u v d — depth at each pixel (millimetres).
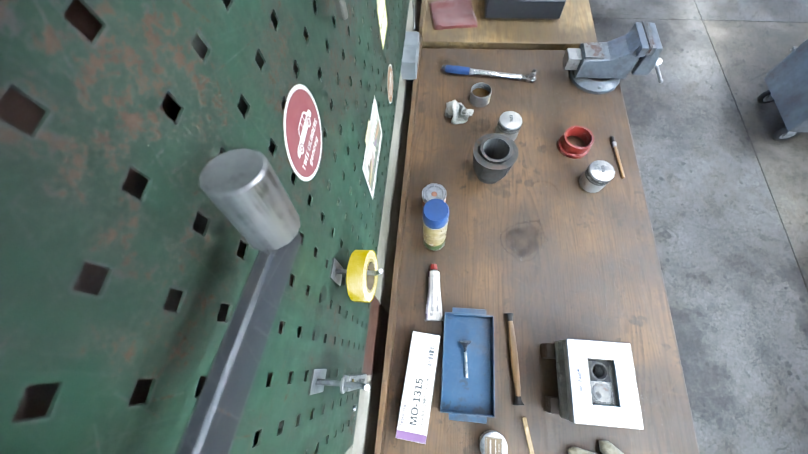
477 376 799
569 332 830
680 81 2276
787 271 1734
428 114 1126
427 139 1085
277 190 127
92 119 104
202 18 148
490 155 997
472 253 924
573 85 1144
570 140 1055
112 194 112
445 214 752
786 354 1581
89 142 103
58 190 95
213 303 168
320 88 298
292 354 270
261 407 223
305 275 289
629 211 949
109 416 115
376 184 600
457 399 782
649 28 1004
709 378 1560
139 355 126
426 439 756
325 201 330
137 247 123
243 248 227
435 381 802
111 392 115
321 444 361
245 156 122
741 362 1578
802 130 1876
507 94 1143
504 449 716
